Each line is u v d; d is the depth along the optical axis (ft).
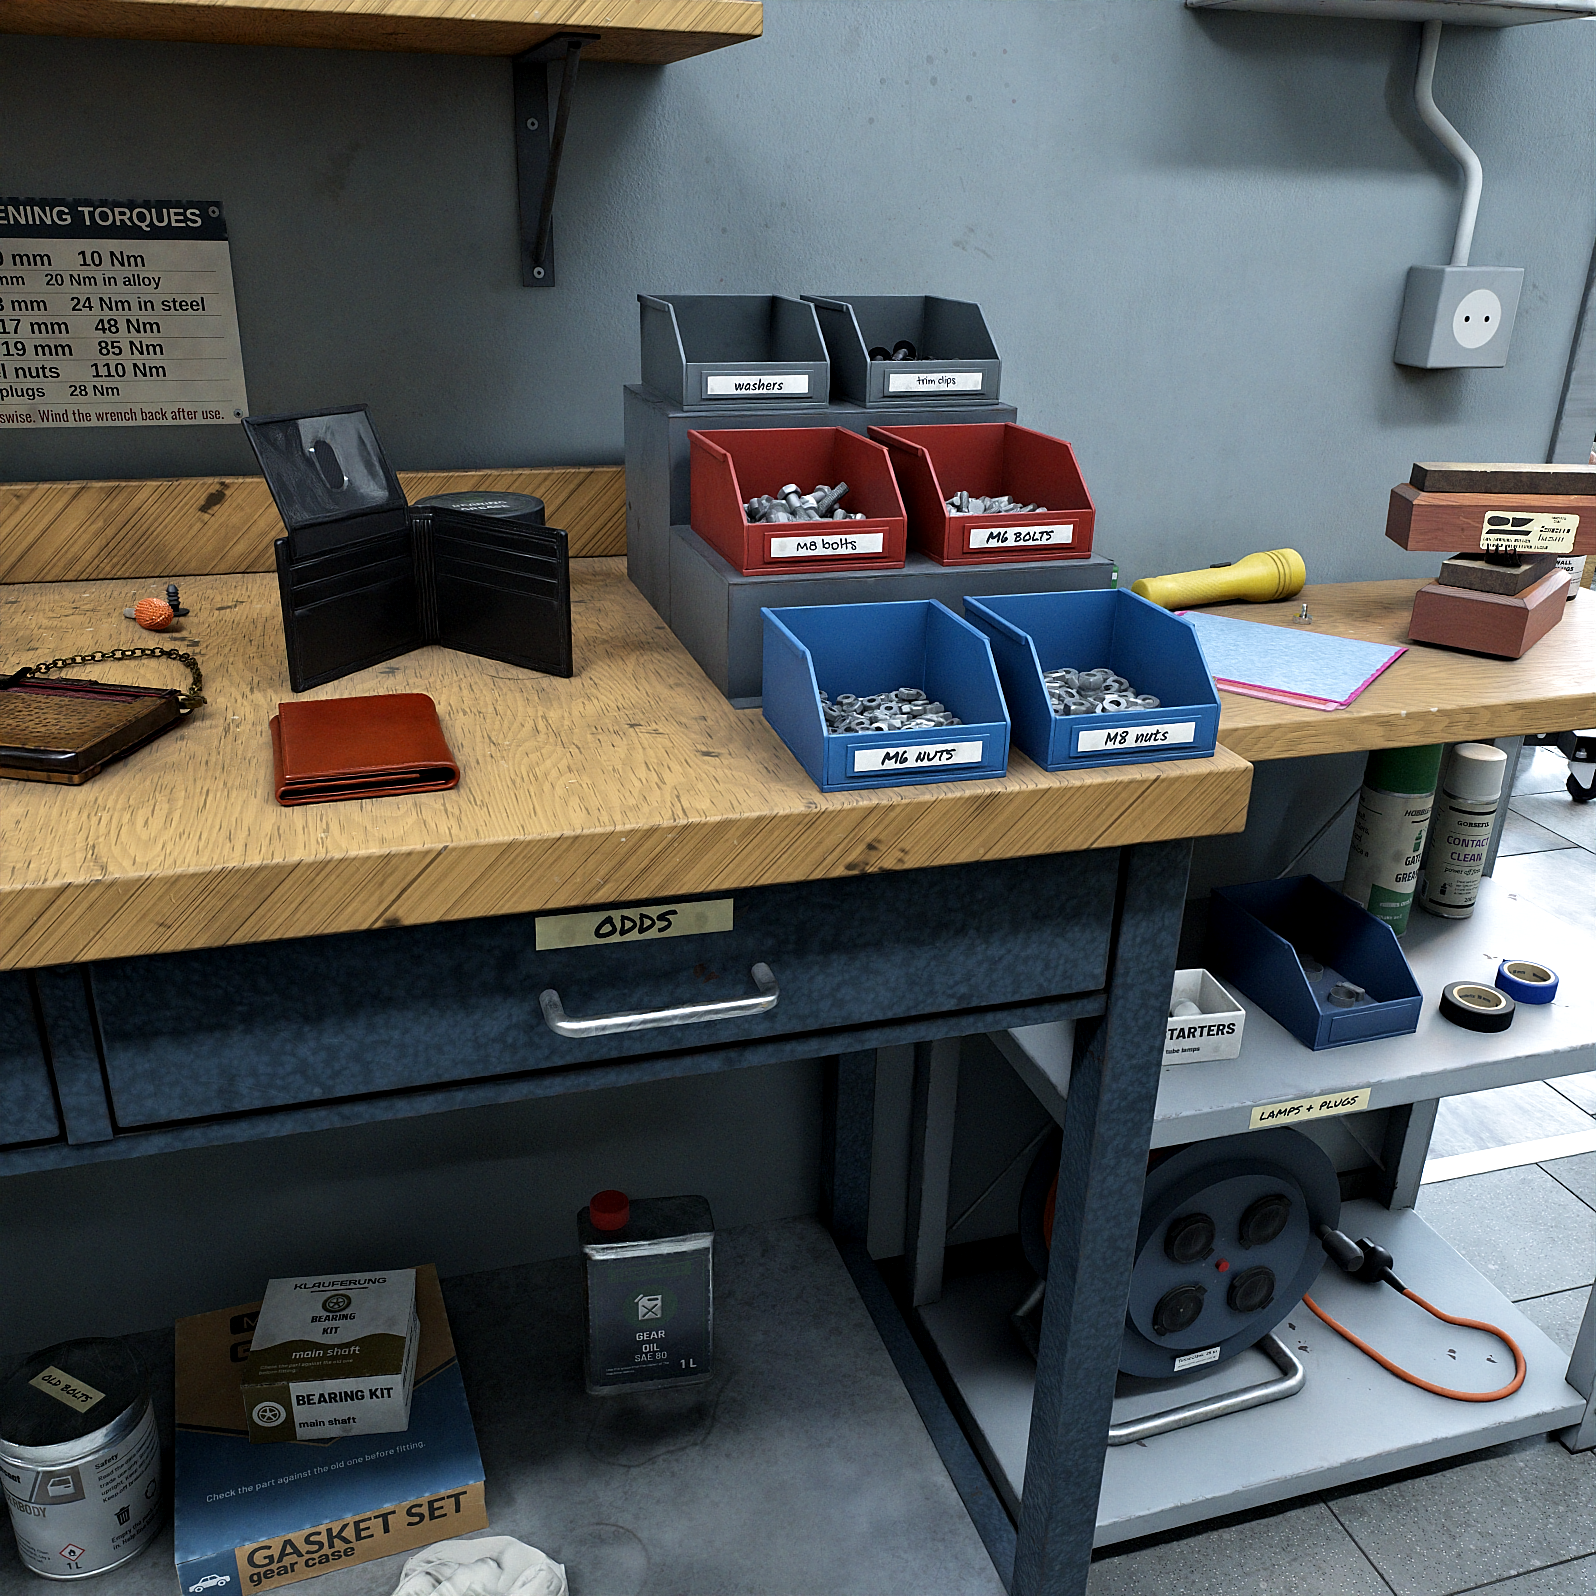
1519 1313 5.133
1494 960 4.536
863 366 3.163
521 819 2.250
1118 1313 3.115
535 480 3.693
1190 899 4.881
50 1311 4.301
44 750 2.307
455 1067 2.422
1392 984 4.189
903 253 3.841
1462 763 4.619
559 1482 3.850
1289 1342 4.977
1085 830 2.488
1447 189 4.224
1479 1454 4.845
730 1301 4.487
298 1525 3.514
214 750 2.488
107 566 3.479
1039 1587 3.397
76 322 3.347
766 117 3.615
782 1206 4.951
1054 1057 3.972
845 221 3.766
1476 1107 6.700
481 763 2.461
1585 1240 5.858
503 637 2.945
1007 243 3.911
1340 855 5.073
